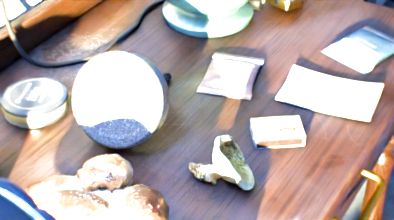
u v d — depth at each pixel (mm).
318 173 772
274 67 931
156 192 658
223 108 863
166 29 1005
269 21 1022
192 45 973
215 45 973
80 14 1031
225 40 982
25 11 972
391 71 923
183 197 744
